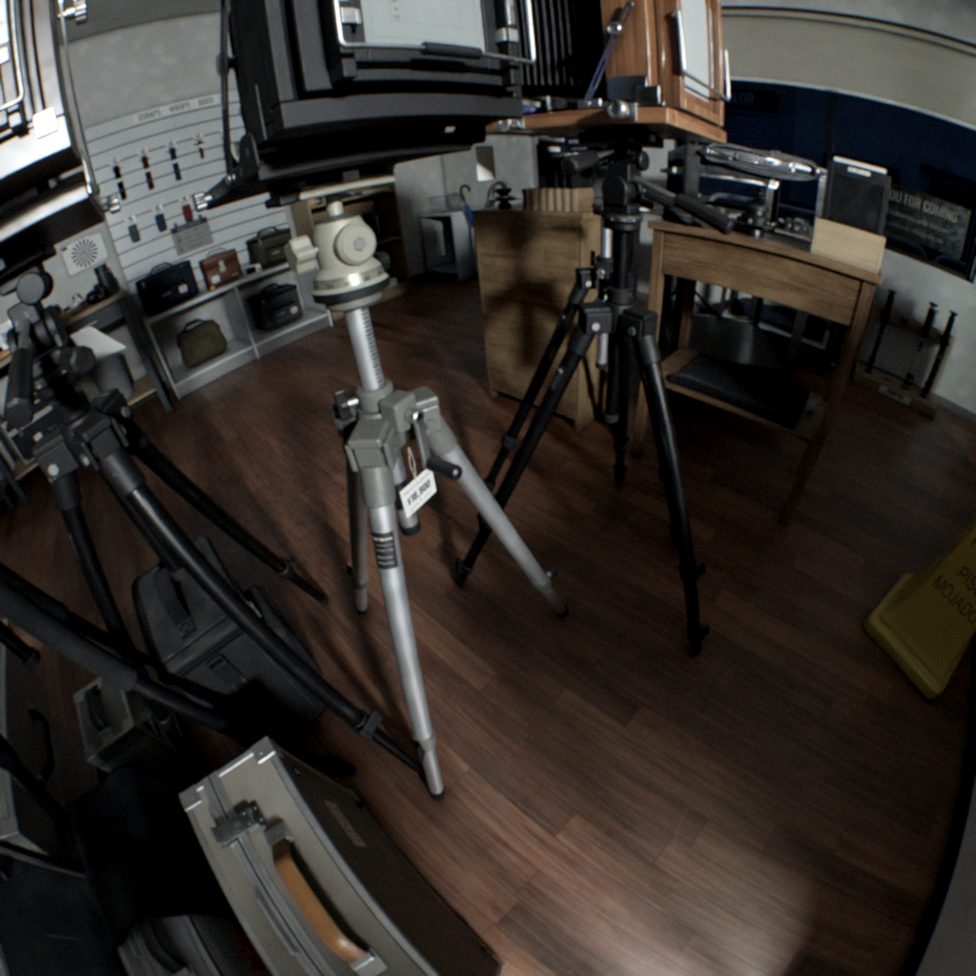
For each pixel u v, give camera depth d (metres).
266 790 0.438
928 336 1.444
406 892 0.461
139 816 0.391
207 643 0.573
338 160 0.256
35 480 1.895
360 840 0.500
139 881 0.302
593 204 0.828
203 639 0.577
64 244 1.603
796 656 0.856
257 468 1.654
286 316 2.761
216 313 2.613
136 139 1.585
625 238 0.602
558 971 0.456
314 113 0.179
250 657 0.646
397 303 3.223
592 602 1.064
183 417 2.147
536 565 0.839
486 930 0.529
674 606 1.023
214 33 1.484
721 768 0.704
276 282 2.843
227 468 1.681
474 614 1.071
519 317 1.516
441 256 3.796
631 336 0.674
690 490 1.337
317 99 0.175
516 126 0.483
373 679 0.950
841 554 1.055
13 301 1.494
